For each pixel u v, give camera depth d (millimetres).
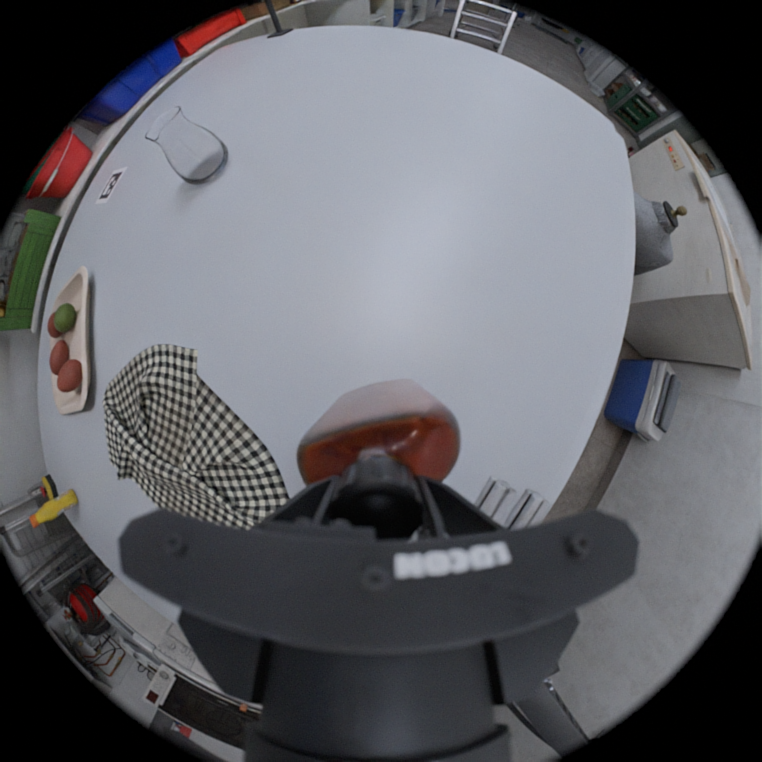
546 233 261
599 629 546
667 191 354
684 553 359
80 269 222
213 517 316
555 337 281
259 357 286
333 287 275
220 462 279
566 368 286
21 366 298
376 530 81
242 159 245
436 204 260
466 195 257
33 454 400
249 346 284
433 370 287
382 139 244
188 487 291
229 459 281
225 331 281
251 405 294
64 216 203
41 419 307
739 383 286
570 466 308
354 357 286
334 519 82
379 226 265
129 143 203
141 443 286
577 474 1115
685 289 397
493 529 77
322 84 219
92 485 324
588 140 221
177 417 294
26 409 357
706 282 283
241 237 265
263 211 260
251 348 284
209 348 284
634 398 865
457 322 280
